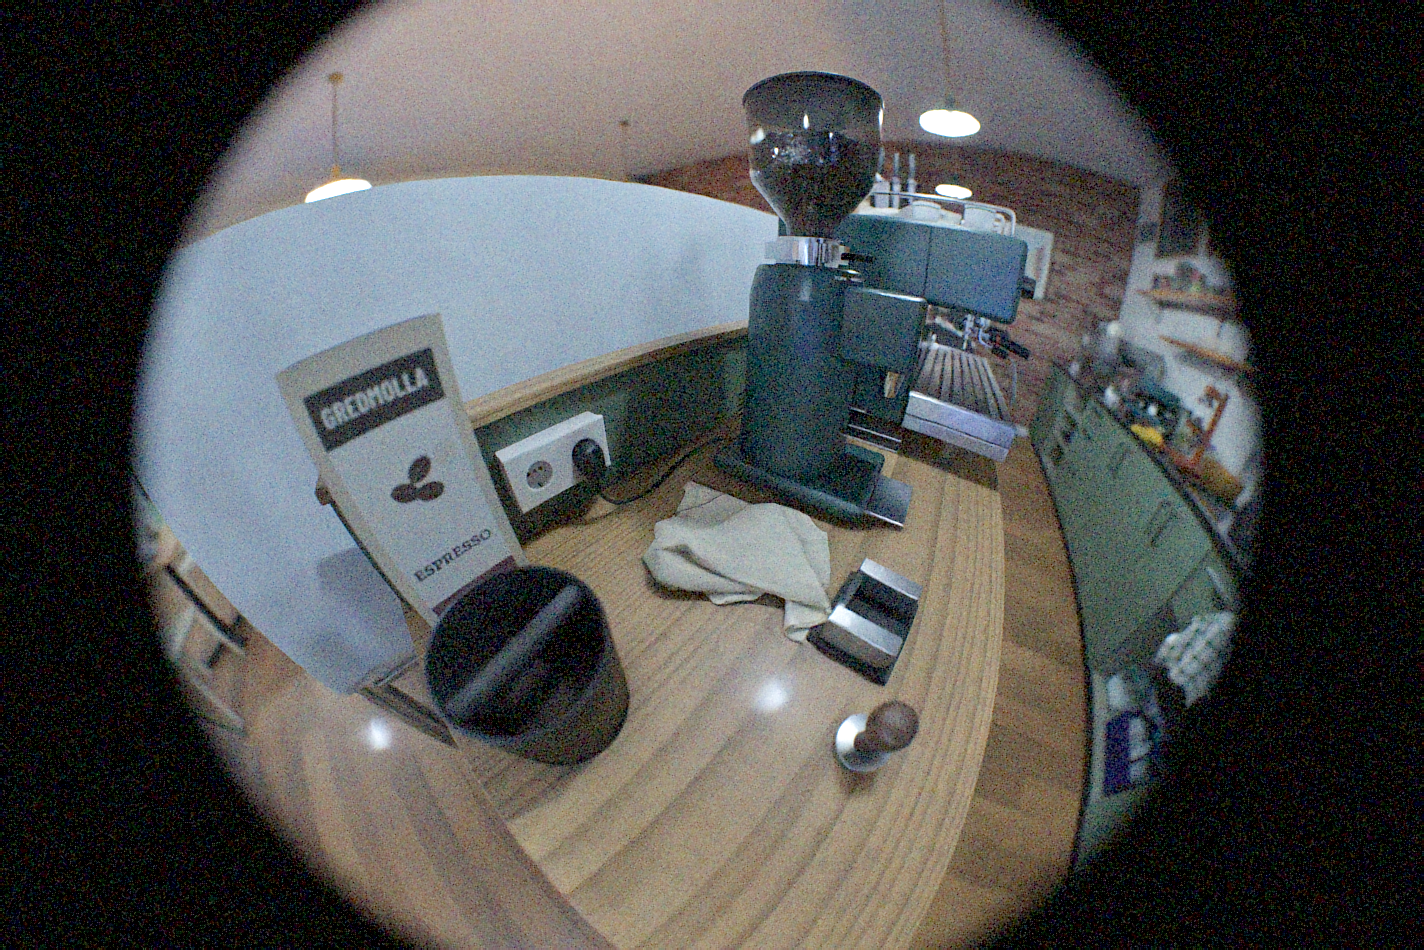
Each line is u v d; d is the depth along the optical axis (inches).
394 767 24.31
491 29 27.06
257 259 5.19
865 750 7.93
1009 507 68.93
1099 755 15.61
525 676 10.69
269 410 7.74
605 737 8.59
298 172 38.74
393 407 7.44
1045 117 33.66
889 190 30.61
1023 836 14.30
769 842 6.22
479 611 9.58
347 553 12.33
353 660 12.79
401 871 12.78
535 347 18.75
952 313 22.30
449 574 10.32
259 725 17.95
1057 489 63.77
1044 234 67.17
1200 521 13.90
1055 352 83.00
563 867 5.28
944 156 77.14
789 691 10.82
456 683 7.64
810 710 10.07
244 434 6.84
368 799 18.87
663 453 25.37
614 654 8.70
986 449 19.48
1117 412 40.85
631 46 43.84
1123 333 52.60
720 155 132.17
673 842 6.35
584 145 106.15
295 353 8.11
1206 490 16.43
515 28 29.13
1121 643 22.37
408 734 29.15
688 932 3.81
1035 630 39.54
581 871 5.26
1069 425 73.21
